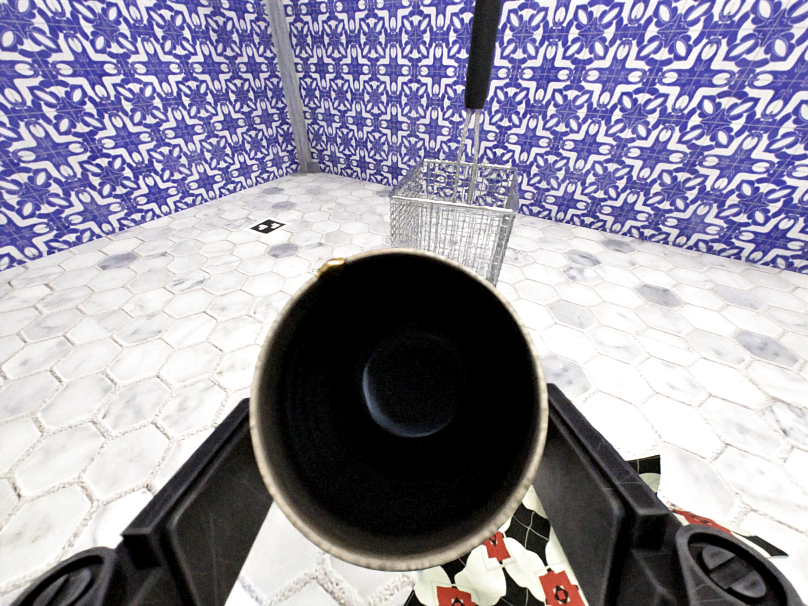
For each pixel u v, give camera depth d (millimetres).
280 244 546
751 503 230
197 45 591
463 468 99
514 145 599
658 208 536
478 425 120
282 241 555
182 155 630
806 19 361
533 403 74
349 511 80
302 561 201
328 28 659
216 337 361
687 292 443
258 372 79
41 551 203
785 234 472
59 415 281
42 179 474
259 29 680
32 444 259
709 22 398
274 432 81
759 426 279
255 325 379
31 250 488
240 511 69
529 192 634
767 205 464
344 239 564
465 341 135
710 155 466
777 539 213
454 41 554
